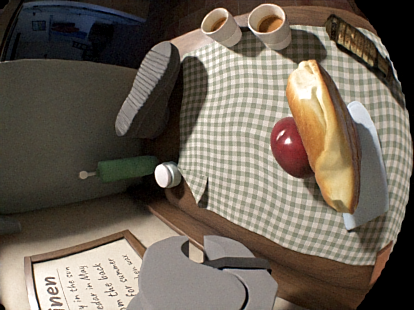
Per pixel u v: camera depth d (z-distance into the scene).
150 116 0.392
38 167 0.352
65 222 0.367
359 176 0.103
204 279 0.062
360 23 0.071
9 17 0.603
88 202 0.492
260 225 0.281
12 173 0.296
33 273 0.174
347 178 0.084
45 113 0.341
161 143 0.498
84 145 0.441
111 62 3.186
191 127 0.396
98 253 0.283
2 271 0.128
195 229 0.370
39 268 0.193
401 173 0.069
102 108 0.455
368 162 0.126
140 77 0.364
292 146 0.160
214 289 0.054
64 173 0.411
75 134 0.415
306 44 0.178
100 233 0.359
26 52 2.710
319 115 0.088
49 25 2.285
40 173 0.359
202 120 0.367
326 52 0.157
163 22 1.732
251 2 0.902
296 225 0.229
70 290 0.178
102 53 3.768
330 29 0.115
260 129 0.269
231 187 0.328
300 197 0.223
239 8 0.996
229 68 0.295
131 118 0.368
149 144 0.550
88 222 0.391
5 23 0.607
